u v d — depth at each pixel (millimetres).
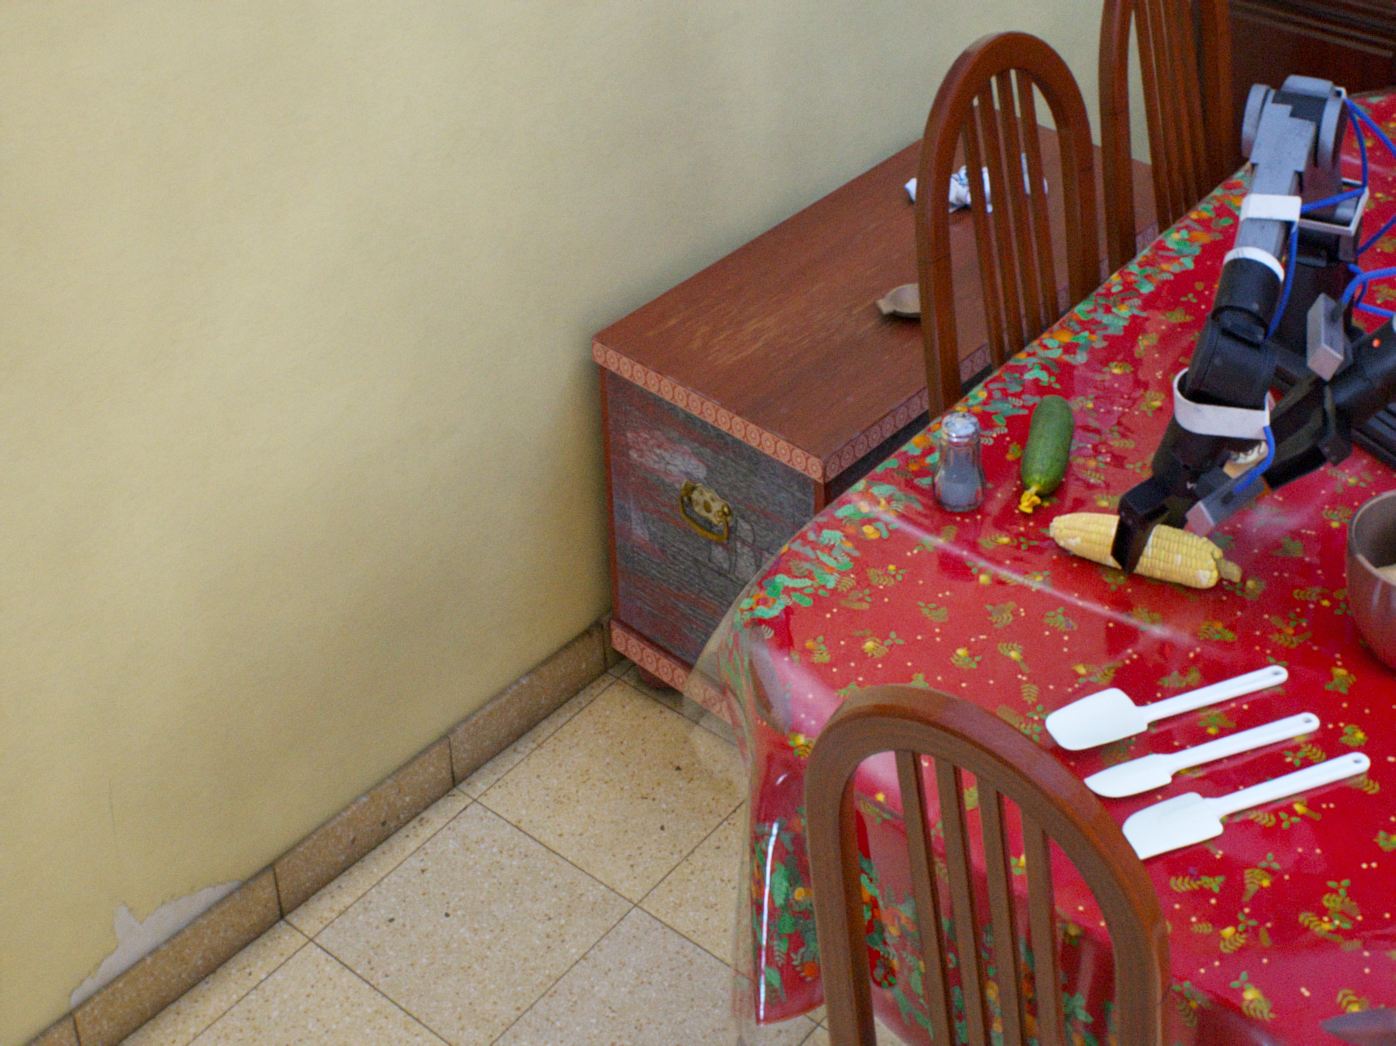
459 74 2795
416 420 2917
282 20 2552
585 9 2939
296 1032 2815
